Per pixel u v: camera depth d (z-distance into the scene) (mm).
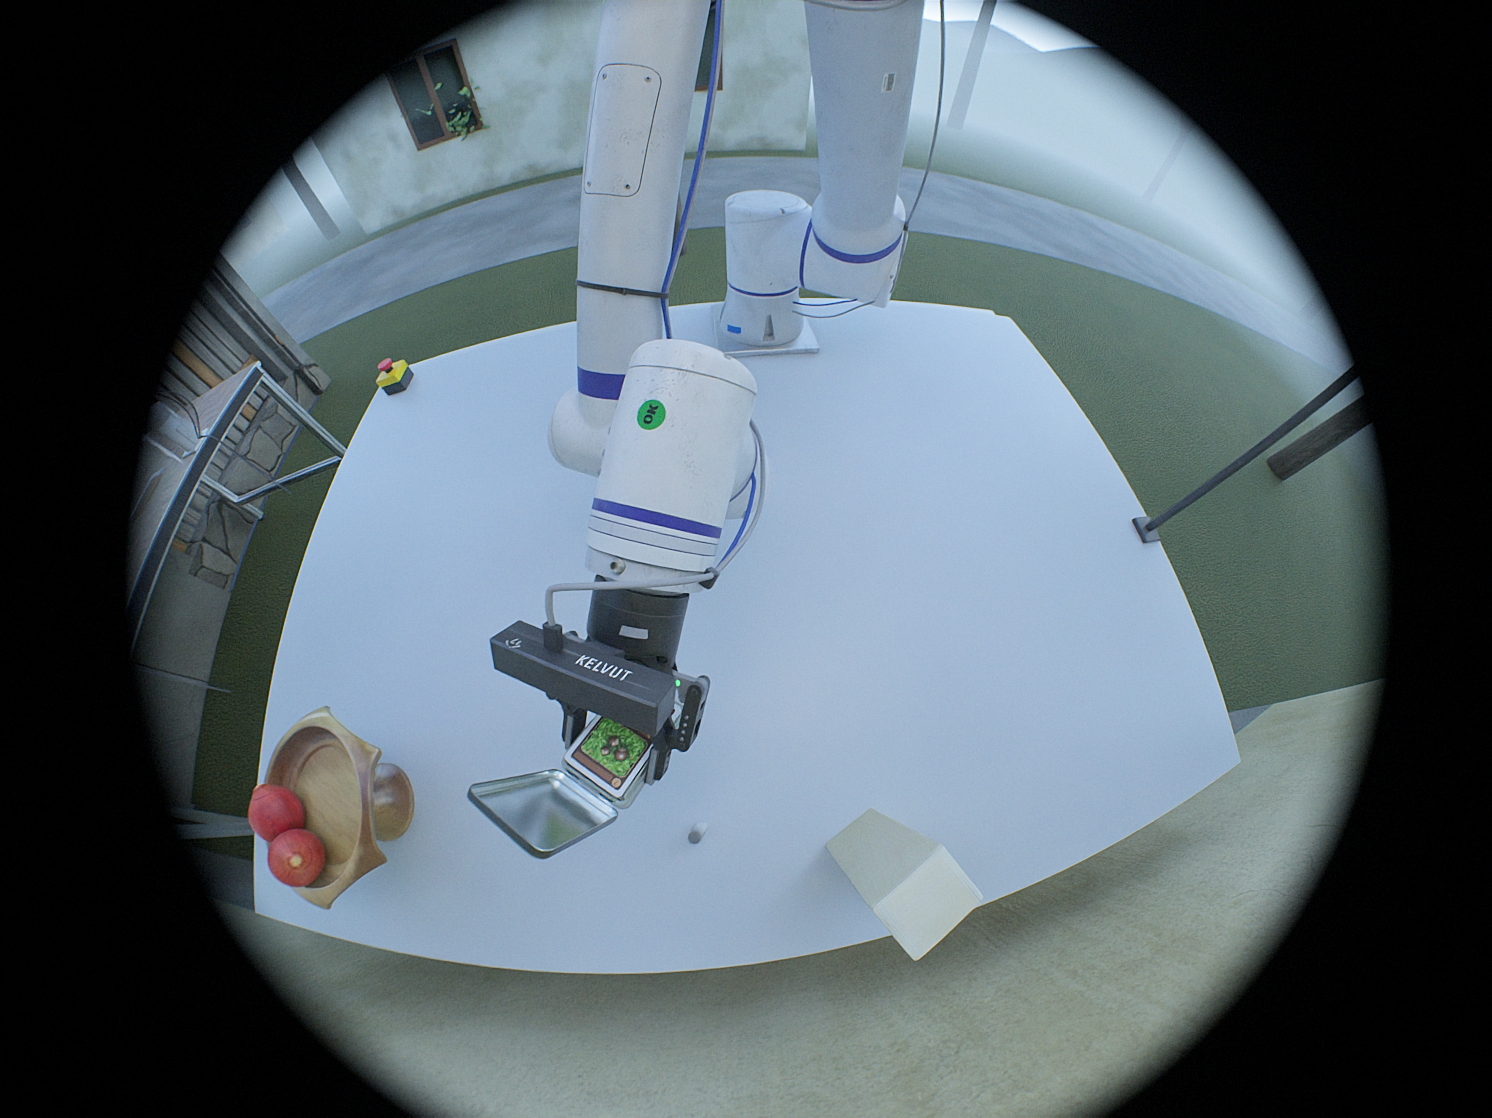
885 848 326
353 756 328
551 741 480
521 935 372
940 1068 258
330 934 323
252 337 1420
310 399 2011
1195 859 415
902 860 285
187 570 1128
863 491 654
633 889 410
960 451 705
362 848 290
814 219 505
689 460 242
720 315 807
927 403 756
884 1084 256
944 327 893
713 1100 264
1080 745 487
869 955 536
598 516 251
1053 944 402
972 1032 296
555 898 398
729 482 274
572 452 385
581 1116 230
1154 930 324
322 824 314
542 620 548
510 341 836
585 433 370
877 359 810
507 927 374
